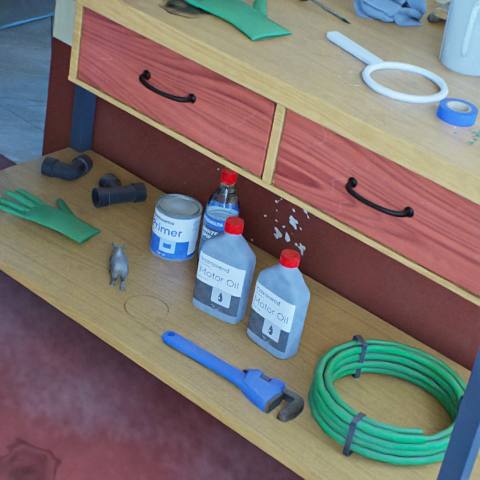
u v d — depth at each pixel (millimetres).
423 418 2472
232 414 2386
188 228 2781
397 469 2326
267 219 2915
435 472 2337
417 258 1948
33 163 3104
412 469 2333
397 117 1930
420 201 1910
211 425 2639
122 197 2973
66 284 2672
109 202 2962
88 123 3163
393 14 2279
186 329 2601
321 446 2348
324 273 2851
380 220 1972
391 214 1916
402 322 2746
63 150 3188
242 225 2556
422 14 2321
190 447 2568
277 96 1993
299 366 2554
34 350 2762
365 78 2022
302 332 2661
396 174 1924
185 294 2713
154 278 2747
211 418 2659
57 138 3323
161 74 2190
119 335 2545
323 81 2005
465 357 2662
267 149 2089
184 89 2164
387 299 2753
